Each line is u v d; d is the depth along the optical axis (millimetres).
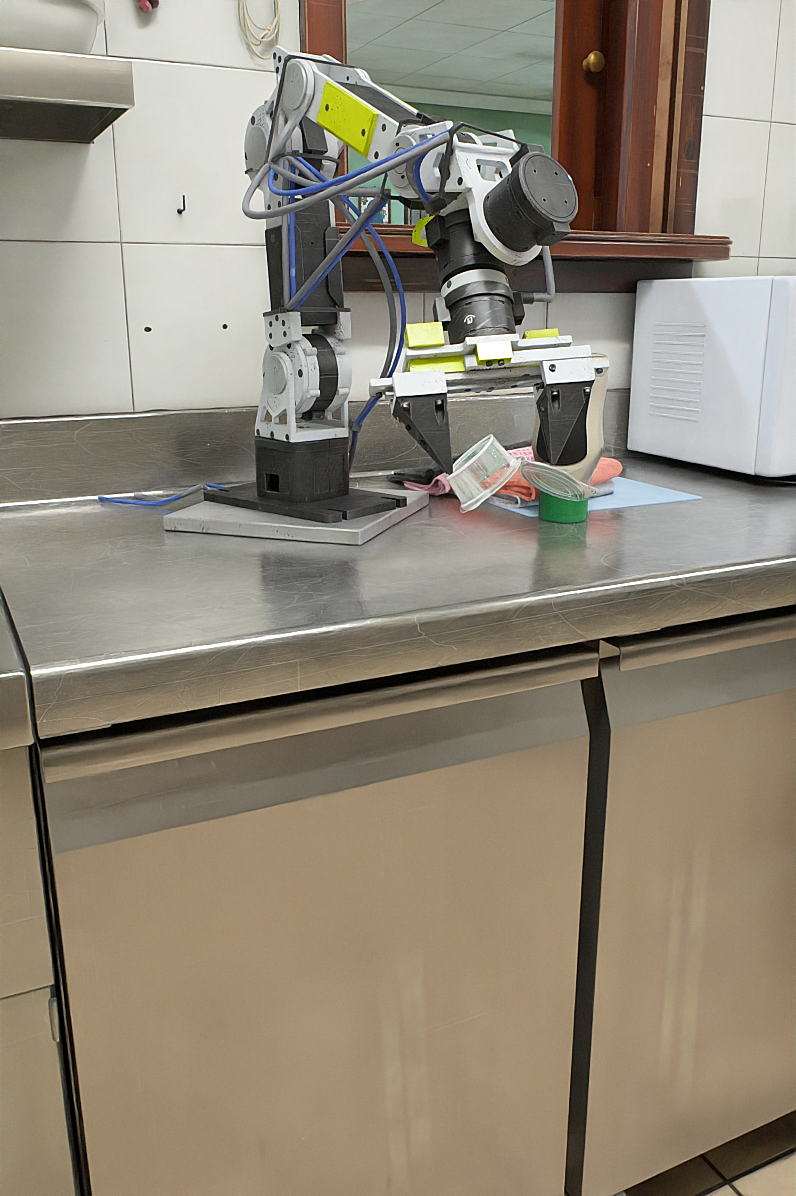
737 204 1567
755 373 1290
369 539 1026
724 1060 1134
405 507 1122
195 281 1236
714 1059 1125
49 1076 775
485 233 795
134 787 749
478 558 949
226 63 1188
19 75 881
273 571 905
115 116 1001
